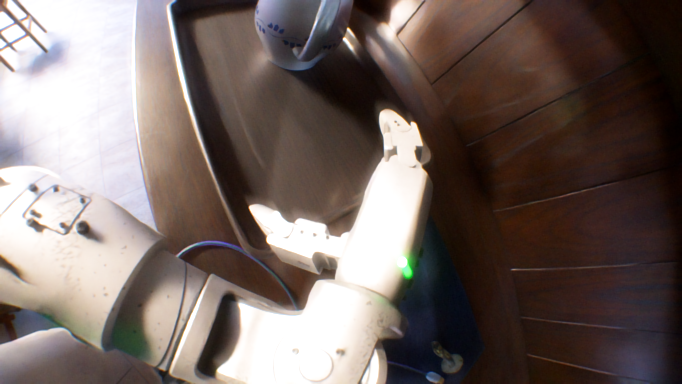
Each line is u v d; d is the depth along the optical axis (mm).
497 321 314
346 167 252
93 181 713
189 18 215
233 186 199
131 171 821
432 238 287
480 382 268
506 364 306
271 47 208
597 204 187
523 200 302
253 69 236
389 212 106
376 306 85
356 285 97
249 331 83
